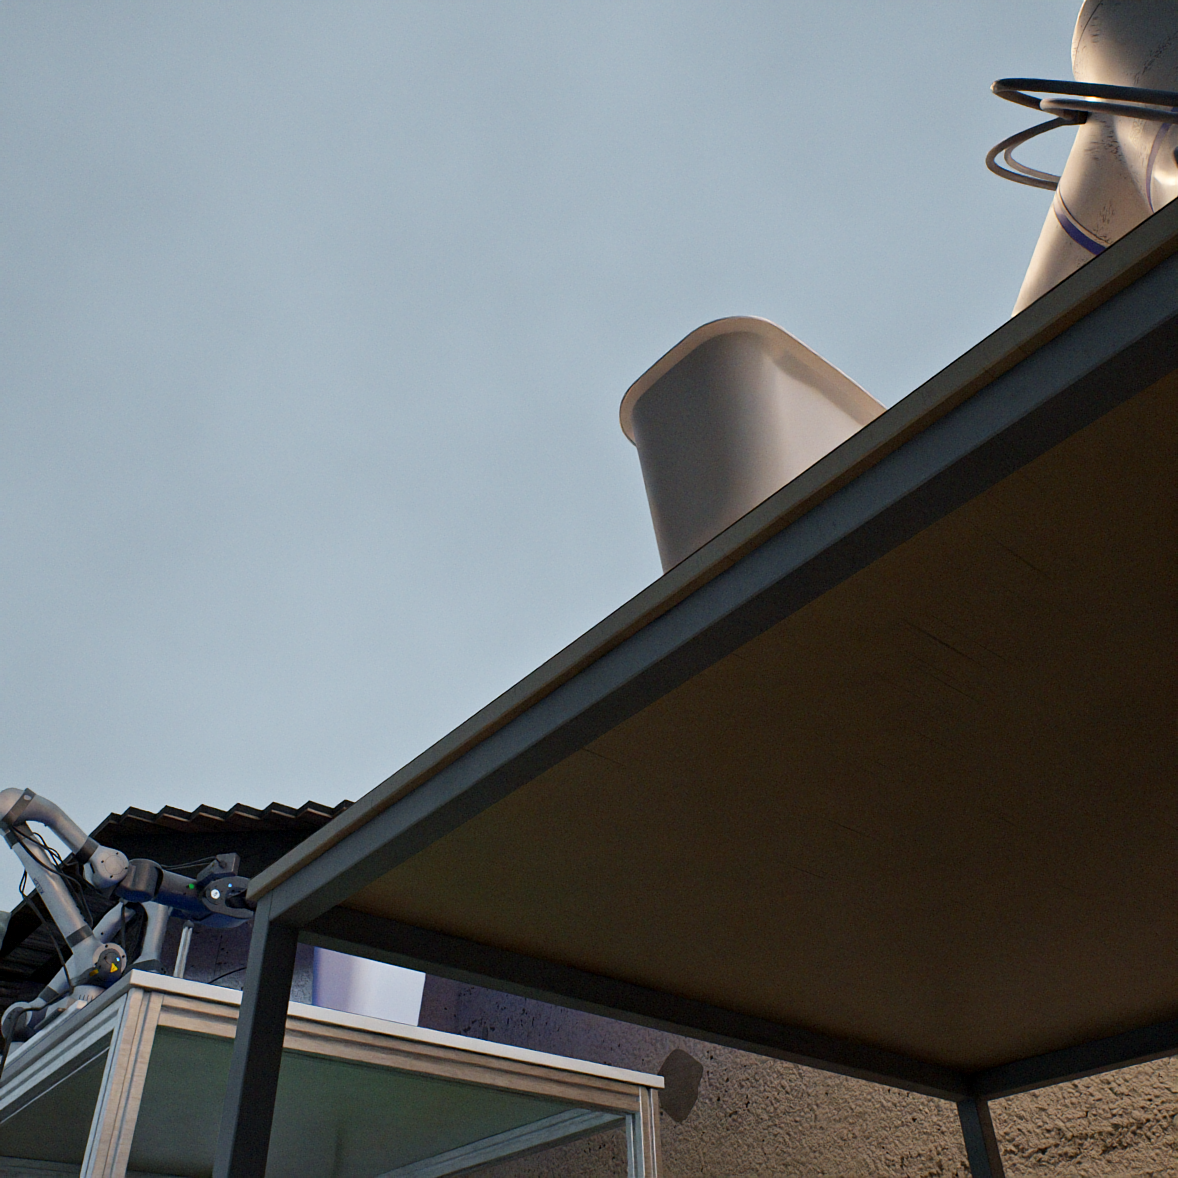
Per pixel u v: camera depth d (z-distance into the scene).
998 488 0.696
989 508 0.711
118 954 2.069
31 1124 2.332
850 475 0.685
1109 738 0.945
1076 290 0.588
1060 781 1.005
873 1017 1.544
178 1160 2.632
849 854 1.120
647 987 1.429
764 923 1.263
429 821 0.966
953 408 0.642
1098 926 1.287
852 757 0.963
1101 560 0.755
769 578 0.713
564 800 1.018
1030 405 0.595
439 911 1.219
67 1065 1.825
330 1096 2.193
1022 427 0.604
